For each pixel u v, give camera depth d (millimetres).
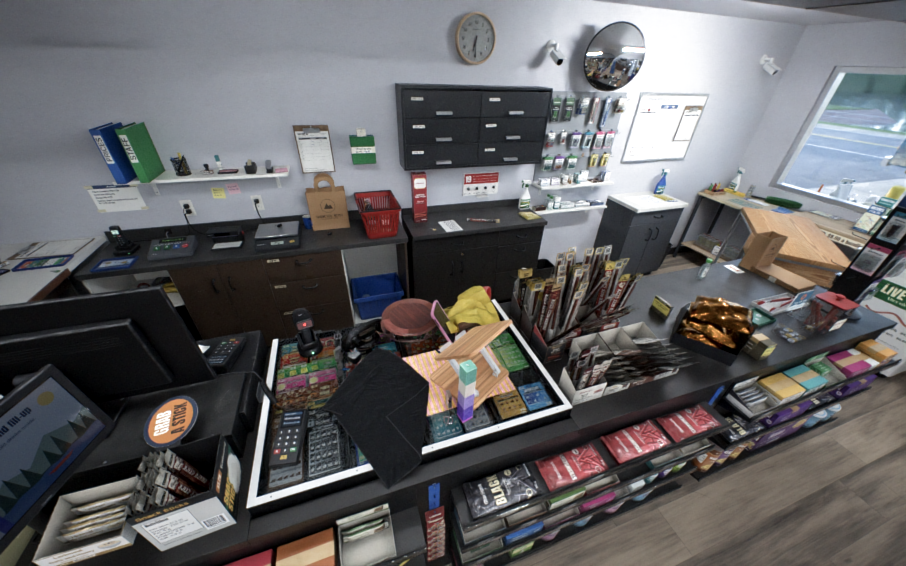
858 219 3109
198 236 2436
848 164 9513
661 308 1757
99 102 1938
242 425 1107
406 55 2303
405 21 2201
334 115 2354
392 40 2233
